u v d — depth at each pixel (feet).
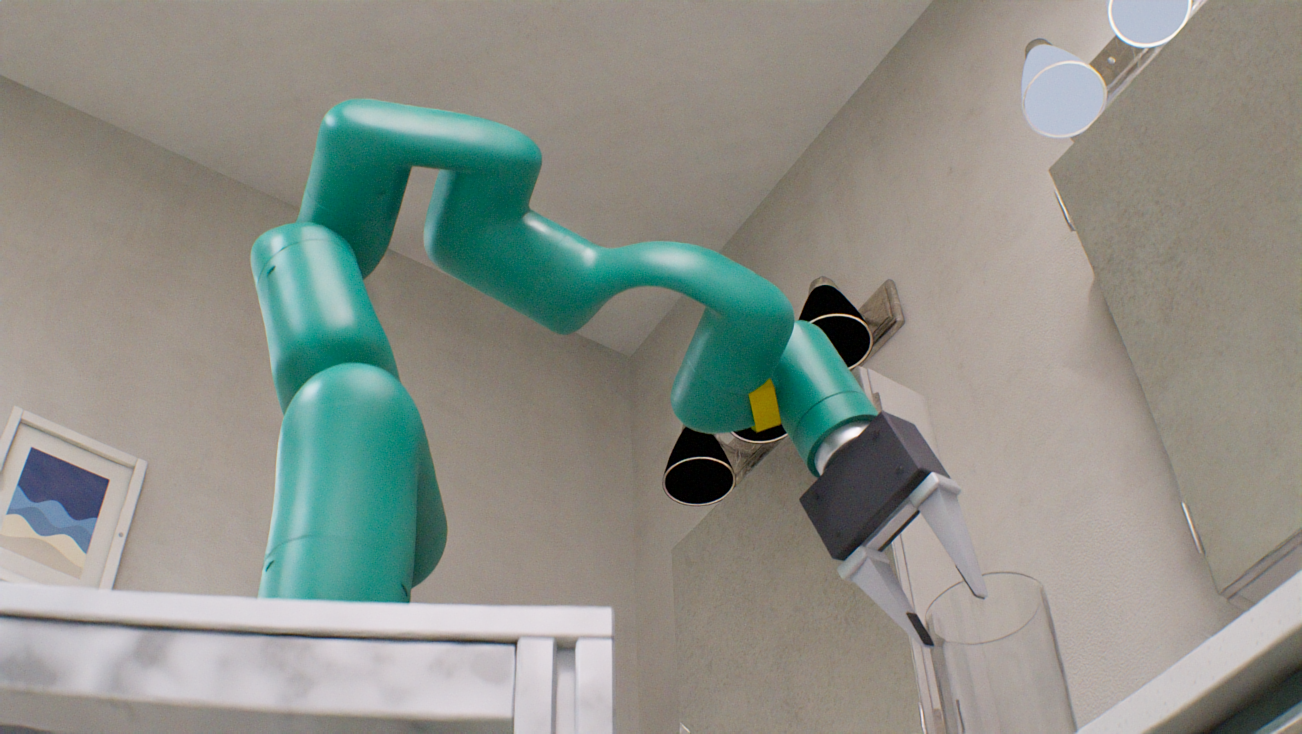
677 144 8.608
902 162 7.451
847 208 7.835
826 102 8.392
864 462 3.321
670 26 7.967
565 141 8.565
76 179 7.748
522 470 8.492
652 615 8.025
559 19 7.907
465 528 7.870
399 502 2.557
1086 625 4.798
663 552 8.229
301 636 1.677
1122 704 2.258
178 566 6.471
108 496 6.421
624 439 9.299
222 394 7.403
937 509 3.148
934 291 6.663
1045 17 6.633
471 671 1.644
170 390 7.182
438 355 8.737
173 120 8.279
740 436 7.080
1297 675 2.064
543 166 8.703
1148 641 4.472
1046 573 5.124
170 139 8.387
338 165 3.276
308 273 3.016
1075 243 5.756
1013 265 6.130
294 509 2.472
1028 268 6.013
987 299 6.221
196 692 1.587
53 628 1.638
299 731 1.620
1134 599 4.623
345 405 2.624
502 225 3.543
